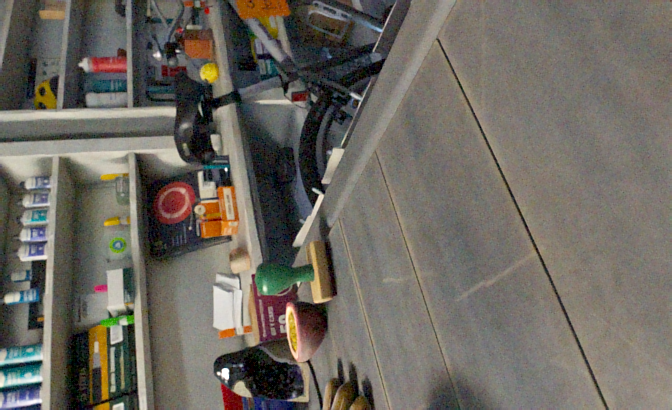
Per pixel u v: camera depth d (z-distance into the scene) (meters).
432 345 0.267
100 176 1.913
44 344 1.371
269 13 1.372
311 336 0.444
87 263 1.785
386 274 0.320
